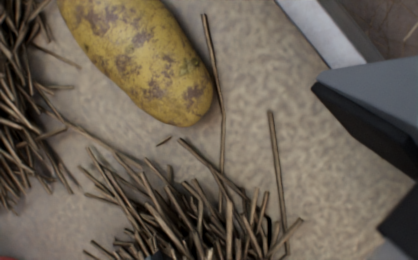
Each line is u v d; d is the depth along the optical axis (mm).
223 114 250
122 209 272
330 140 236
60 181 303
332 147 236
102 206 298
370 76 70
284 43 228
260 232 263
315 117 235
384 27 945
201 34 241
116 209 294
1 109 287
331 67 180
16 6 259
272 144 245
